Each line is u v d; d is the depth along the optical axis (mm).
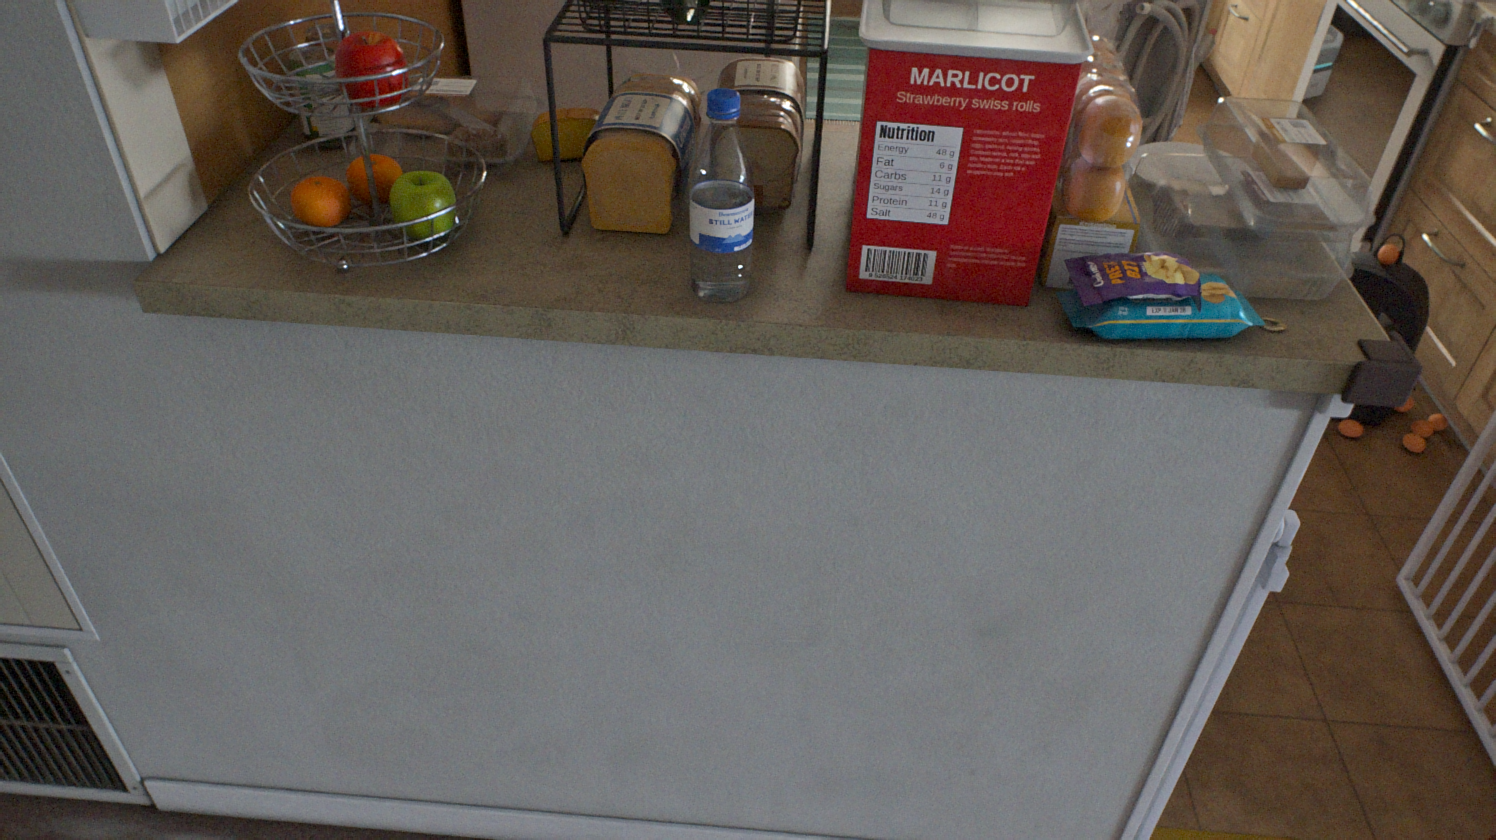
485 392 1242
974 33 1027
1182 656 1434
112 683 1654
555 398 1240
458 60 2415
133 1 999
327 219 1180
